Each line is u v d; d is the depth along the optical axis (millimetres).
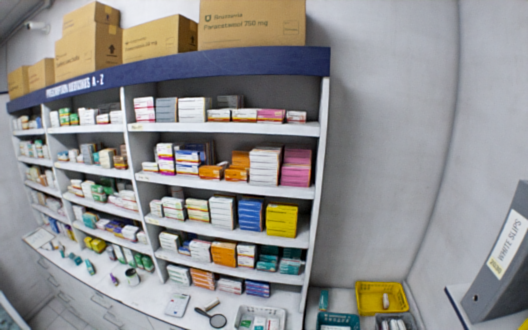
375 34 738
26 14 895
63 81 758
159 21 645
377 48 755
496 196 506
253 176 779
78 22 689
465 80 670
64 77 768
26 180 1175
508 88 440
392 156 881
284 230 833
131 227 1063
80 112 857
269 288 1022
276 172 760
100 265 1093
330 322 918
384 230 996
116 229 1065
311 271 1144
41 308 1274
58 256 1056
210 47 644
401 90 789
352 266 1093
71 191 1058
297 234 864
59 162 980
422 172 876
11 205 1153
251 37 621
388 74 780
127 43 694
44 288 1385
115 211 956
